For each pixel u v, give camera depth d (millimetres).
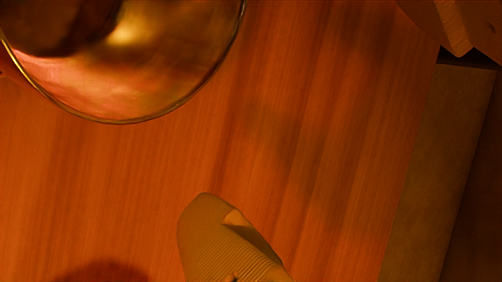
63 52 146
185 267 71
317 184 256
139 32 148
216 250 68
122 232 214
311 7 228
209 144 222
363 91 254
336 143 255
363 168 267
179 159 217
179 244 74
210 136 221
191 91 132
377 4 245
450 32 75
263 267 63
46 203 196
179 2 144
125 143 205
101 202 206
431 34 79
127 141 205
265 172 239
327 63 240
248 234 73
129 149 206
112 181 206
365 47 248
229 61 216
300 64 233
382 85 259
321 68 239
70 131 194
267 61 225
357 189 269
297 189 251
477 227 1608
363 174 268
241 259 65
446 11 73
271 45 224
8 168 187
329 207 263
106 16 149
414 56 264
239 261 65
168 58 142
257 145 233
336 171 259
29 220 195
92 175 202
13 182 189
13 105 182
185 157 218
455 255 1653
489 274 1587
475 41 75
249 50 219
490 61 356
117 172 206
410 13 80
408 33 258
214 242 69
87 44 149
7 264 195
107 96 138
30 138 188
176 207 222
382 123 266
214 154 224
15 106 182
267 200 244
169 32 144
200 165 223
